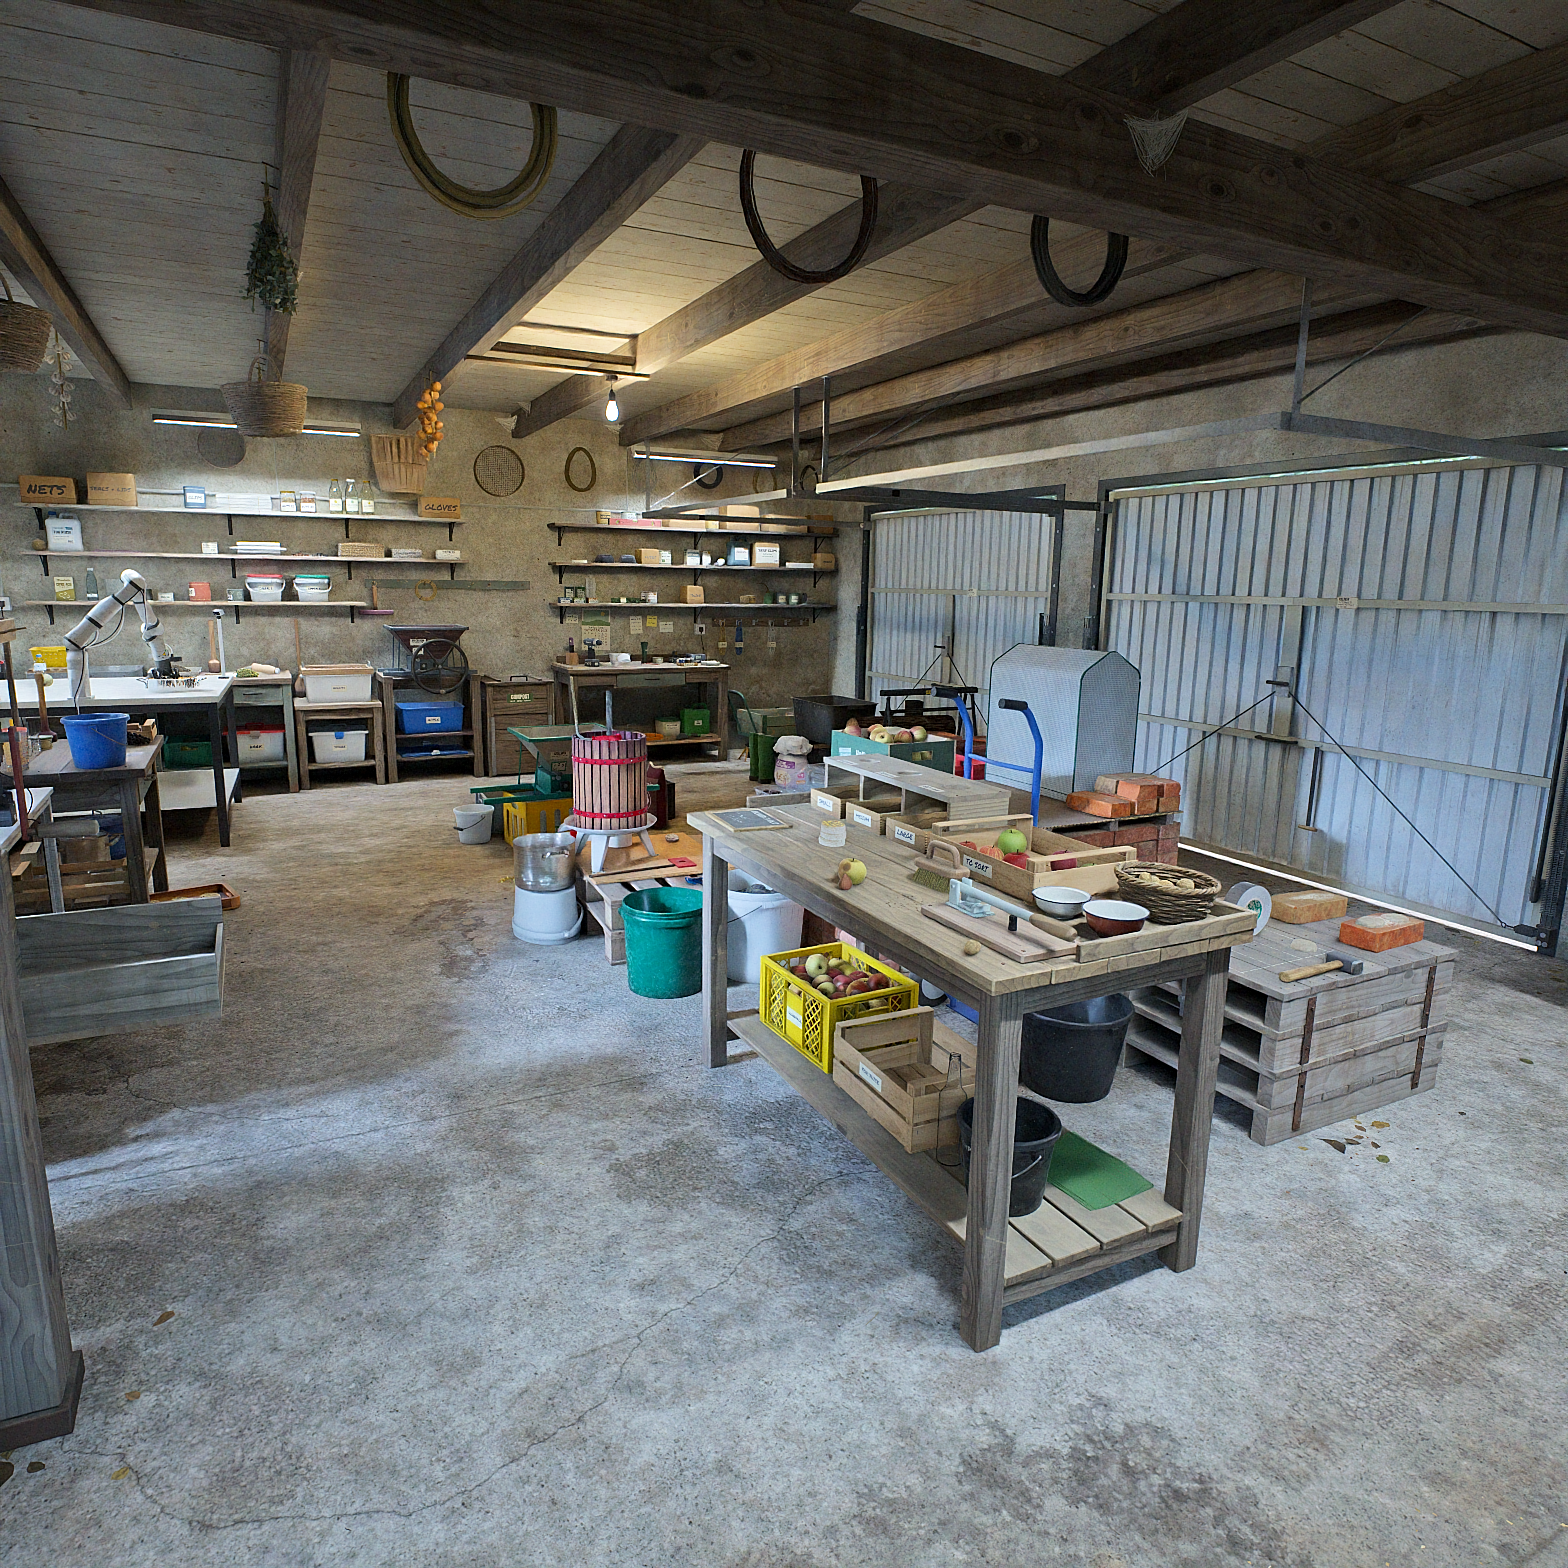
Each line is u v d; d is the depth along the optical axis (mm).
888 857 2619
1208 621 5819
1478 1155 2751
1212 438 5620
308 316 5039
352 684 7320
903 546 8477
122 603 5273
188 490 6900
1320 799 5277
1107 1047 2954
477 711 7702
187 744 6875
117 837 4293
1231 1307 2153
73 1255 2248
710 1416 1850
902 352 4826
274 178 3170
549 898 4222
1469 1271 2274
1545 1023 3613
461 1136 2772
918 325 4597
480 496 7934
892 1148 2472
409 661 7644
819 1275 2238
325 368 6297
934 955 1971
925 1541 1610
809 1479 1721
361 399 7391
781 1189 2556
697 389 6826
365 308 4879
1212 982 2125
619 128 2893
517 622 8236
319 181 3303
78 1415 1816
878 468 8601
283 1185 2530
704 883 3102
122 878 4035
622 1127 2834
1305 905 3244
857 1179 2605
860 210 3387
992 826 2713
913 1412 1867
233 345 5687
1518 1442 1809
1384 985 2896
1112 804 4150
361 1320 2073
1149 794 4234
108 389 6061
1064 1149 2465
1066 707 4423
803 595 9154
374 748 7849
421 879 5133
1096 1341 2051
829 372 5318
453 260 4123
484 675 8111
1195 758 5973
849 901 2253
